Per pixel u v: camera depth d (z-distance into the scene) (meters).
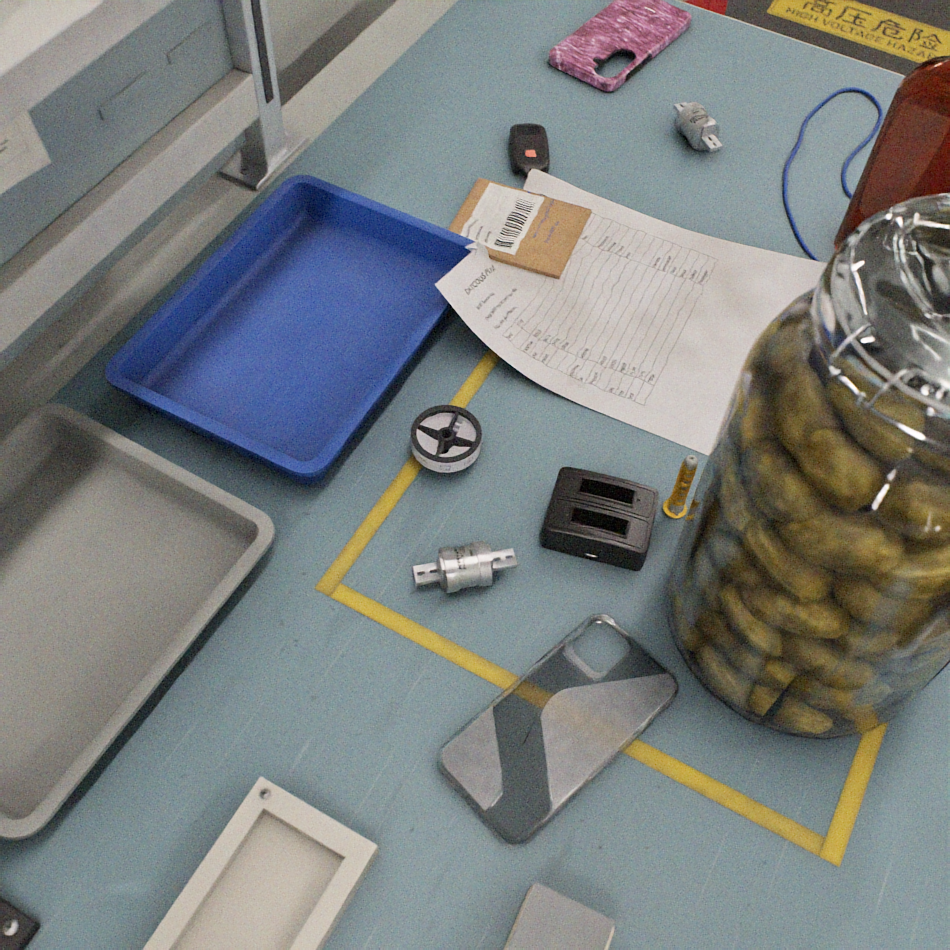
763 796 0.614
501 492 0.727
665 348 0.805
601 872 0.586
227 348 0.785
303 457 0.732
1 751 0.606
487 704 0.639
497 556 0.679
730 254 0.867
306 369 0.777
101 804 0.596
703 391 0.784
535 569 0.693
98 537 0.689
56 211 0.725
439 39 1.024
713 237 0.876
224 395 0.760
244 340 0.790
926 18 2.467
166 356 0.773
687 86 0.997
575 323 0.817
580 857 0.590
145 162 0.763
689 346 0.808
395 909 0.570
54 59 0.425
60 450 0.726
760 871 0.590
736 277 0.853
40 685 0.630
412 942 0.561
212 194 0.890
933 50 2.394
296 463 0.691
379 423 0.756
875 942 0.571
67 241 0.718
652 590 0.688
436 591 0.681
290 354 0.784
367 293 0.823
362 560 0.692
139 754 0.613
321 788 0.606
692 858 0.592
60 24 0.425
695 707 0.643
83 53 0.438
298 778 0.609
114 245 0.764
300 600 0.674
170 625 0.656
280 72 1.076
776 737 0.635
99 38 0.442
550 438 0.755
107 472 0.718
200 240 0.858
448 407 0.734
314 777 0.609
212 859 0.566
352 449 0.742
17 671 0.634
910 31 2.433
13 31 0.421
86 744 0.611
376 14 1.196
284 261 0.839
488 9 1.056
